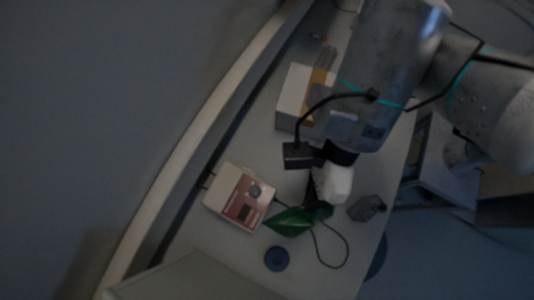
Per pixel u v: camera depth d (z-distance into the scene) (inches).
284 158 11.29
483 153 22.73
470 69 6.03
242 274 20.88
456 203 28.88
